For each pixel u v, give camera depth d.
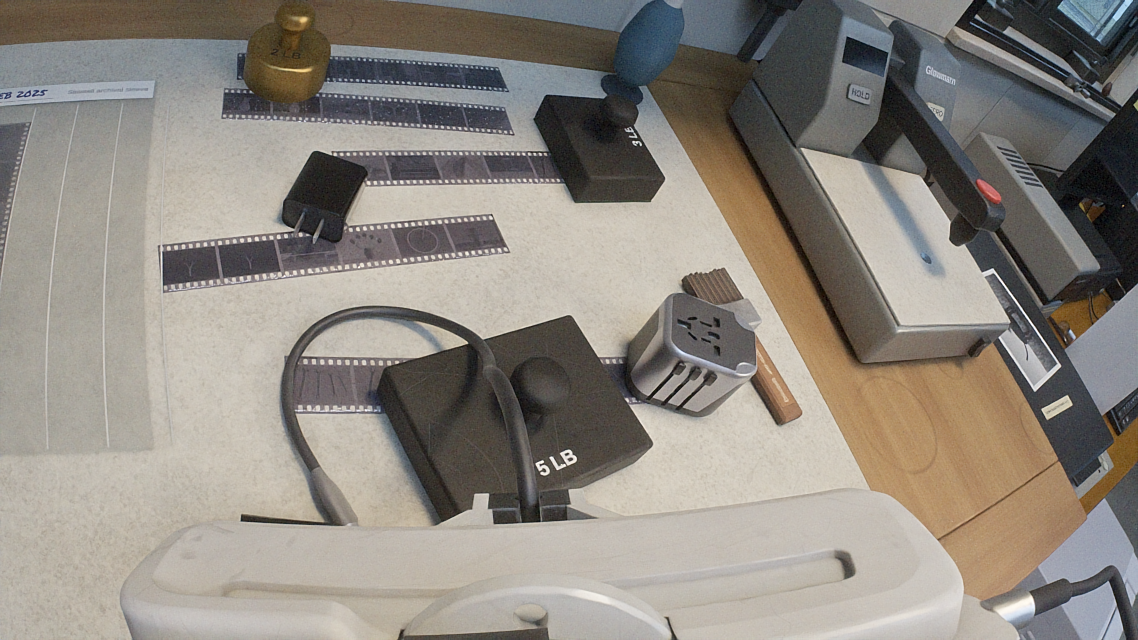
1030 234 1.013
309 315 0.375
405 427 0.339
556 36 0.682
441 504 0.327
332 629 0.107
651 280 0.516
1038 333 0.885
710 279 0.528
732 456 0.443
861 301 0.549
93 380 0.285
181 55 0.449
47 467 0.243
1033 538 0.515
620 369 0.451
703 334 0.424
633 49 0.609
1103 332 0.885
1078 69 1.477
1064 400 0.807
